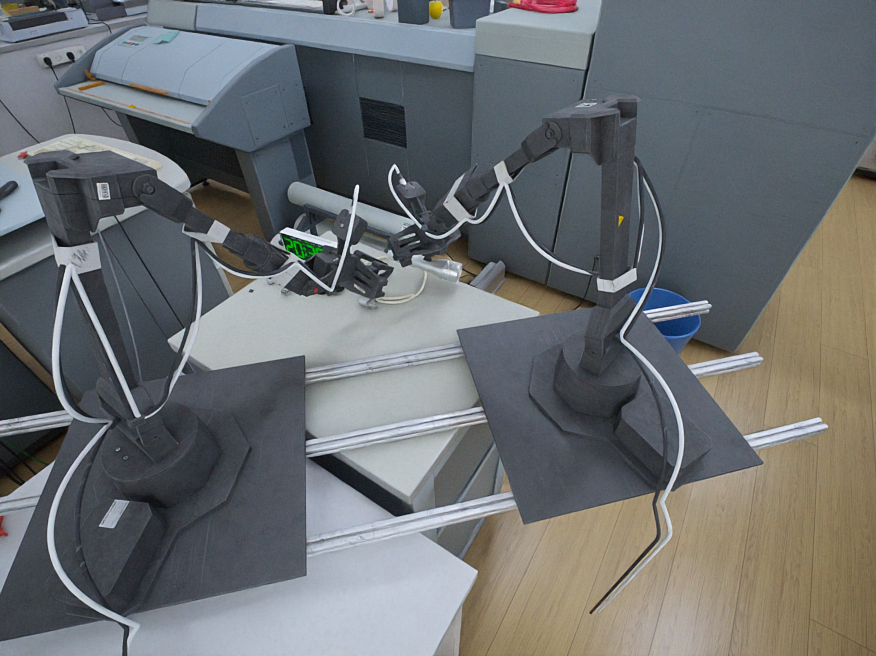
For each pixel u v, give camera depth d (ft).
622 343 2.059
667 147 5.155
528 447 2.198
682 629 4.019
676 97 4.803
